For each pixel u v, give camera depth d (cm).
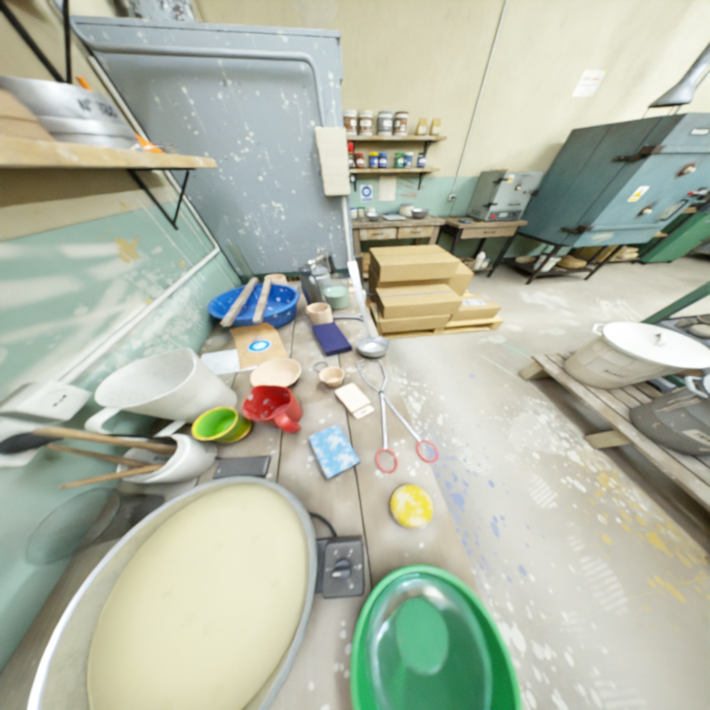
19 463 26.8
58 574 30.4
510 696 20.0
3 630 25.4
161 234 62.2
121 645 23.8
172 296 61.7
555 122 192.7
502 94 172.8
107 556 26.8
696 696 59.5
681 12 151.7
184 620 25.1
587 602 72.4
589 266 312.8
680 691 60.1
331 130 64.6
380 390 53.8
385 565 31.0
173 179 70.1
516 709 19.2
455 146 196.6
